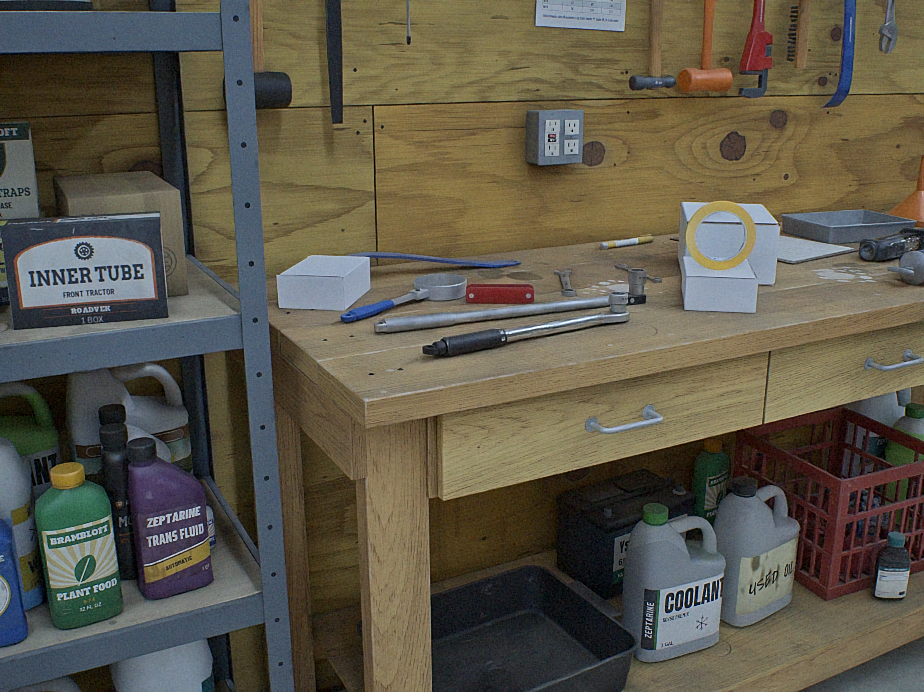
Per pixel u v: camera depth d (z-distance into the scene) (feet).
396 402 3.706
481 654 5.957
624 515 6.498
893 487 7.561
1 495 4.134
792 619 6.324
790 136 7.358
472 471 4.082
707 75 6.520
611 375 4.188
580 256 6.227
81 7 3.654
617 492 6.782
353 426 3.848
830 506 6.390
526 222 6.412
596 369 4.139
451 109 5.937
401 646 4.250
